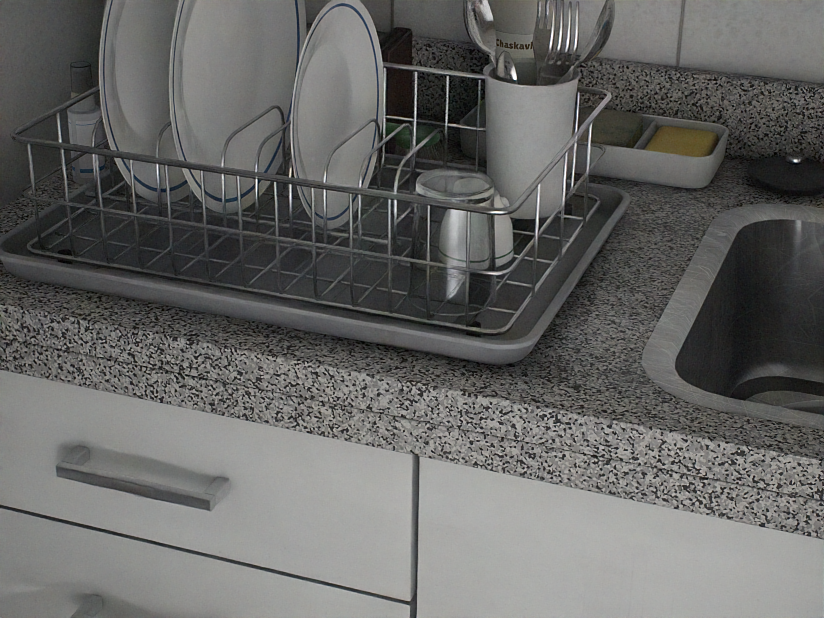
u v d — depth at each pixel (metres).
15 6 1.487
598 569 1.137
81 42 1.608
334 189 1.118
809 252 1.403
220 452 1.218
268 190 1.421
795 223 1.397
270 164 1.360
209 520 1.251
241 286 1.187
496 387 1.094
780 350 1.443
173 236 1.321
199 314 1.192
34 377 1.254
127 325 1.173
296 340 1.155
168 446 1.234
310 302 1.168
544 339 1.163
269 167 1.358
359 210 1.224
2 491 1.319
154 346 1.167
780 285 1.421
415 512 1.186
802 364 1.442
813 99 1.477
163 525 1.270
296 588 1.248
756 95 1.495
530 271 1.268
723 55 1.512
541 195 1.308
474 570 1.177
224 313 1.184
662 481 1.059
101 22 1.638
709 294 1.262
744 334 1.427
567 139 1.301
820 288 1.411
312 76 1.234
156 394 1.185
